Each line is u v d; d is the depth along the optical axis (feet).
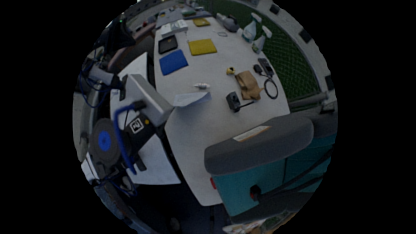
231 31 1.343
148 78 1.362
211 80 1.278
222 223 3.076
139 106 0.249
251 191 0.581
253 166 0.409
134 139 0.382
